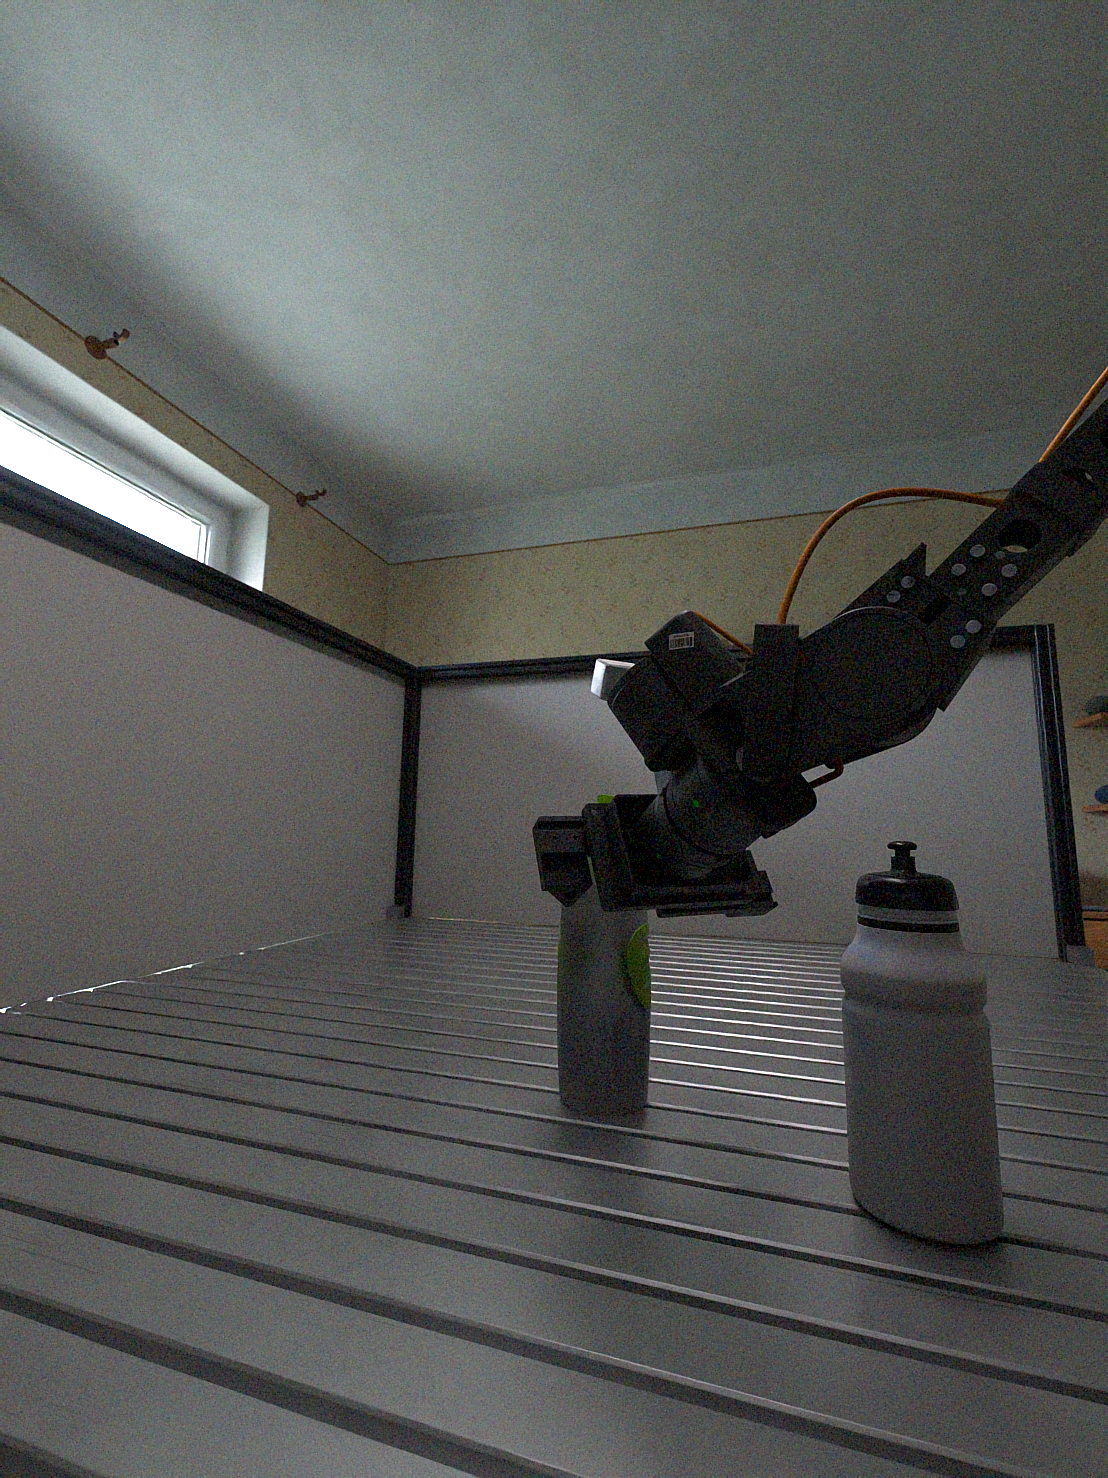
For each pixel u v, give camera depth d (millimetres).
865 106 1380
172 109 1408
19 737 722
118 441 2045
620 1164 397
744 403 2344
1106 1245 325
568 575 2960
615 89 1356
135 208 1637
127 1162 391
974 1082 332
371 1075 531
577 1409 228
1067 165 1495
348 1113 460
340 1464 207
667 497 2869
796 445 2593
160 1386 235
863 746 291
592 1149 414
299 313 1965
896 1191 334
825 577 2618
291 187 1577
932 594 289
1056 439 315
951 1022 336
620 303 1908
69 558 781
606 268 1789
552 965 968
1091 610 2324
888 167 1506
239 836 1025
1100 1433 223
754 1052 602
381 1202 352
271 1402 239
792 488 2709
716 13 1227
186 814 931
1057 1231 336
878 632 287
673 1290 290
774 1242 324
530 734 1442
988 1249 321
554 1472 207
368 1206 348
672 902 389
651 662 357
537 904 1382
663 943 1172
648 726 352
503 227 1672
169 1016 691
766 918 1239
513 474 2840
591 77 1335
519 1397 233
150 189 1587
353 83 1353
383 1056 575
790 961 1028
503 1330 264
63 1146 408
